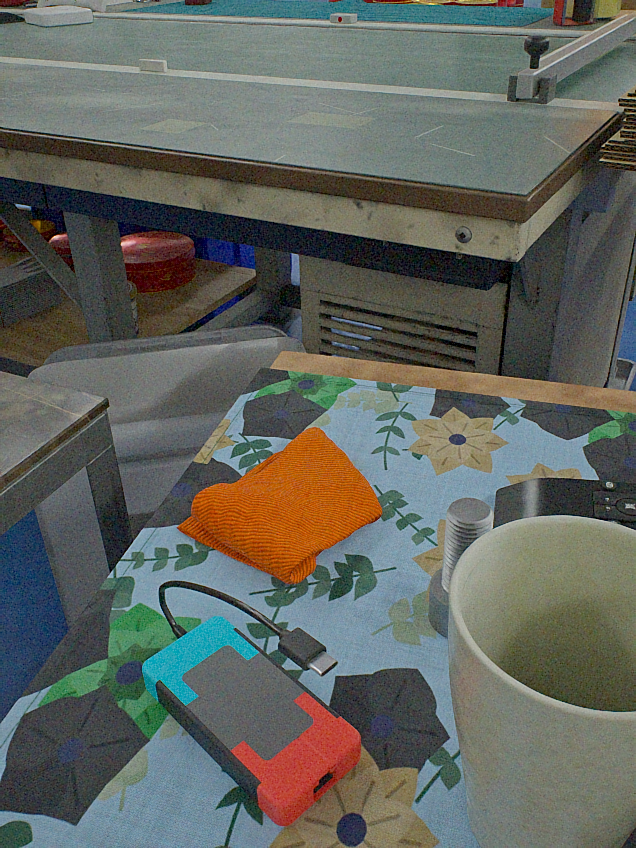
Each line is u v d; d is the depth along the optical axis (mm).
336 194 657
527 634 287
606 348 1400
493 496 453
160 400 1164
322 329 1139
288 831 292
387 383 564
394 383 567
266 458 491
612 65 1053
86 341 1577
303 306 1126
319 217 684
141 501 976
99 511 583
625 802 227
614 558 266
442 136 735
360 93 914
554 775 221
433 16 1510
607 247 1149
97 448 565
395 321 1061
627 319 2109
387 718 331
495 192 596
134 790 307
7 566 1371
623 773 215
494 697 219
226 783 309
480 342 1012
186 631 358
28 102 922
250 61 1160
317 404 542
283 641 277
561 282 923
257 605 387
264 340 1150
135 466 955
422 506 447
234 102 891
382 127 771
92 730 330
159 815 299
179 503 456
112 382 1135
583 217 972
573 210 881
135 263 1727
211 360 1149
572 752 212
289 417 529
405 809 298
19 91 982
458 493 456
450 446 496
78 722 334
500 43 1242
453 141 719
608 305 1296
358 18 1516
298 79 1000
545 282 931
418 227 643
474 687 226
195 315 1672
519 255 615
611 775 215
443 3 3201
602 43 1040
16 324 1652
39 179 832
